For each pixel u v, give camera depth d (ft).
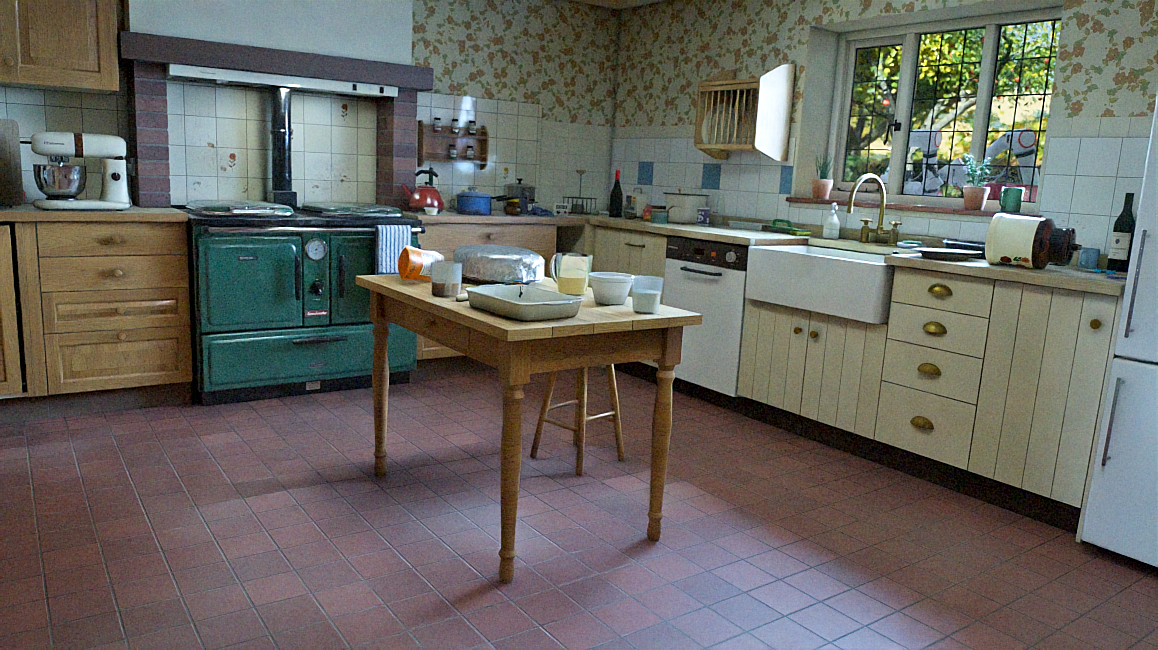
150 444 10.884
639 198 16.948
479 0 16.251
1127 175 10.250
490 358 7.669
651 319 7.921
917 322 10.728
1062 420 9.311
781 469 11.200
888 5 12.837
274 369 12.957
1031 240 9.657
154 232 11.903
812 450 12.071
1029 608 7.711
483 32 16.427
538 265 9.607
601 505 9.672
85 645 6.366
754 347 13.095
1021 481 9.742
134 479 9.687
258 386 12.893
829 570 8.308
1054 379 9.353
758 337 13.012
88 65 11.823
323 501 9.366
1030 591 8.048
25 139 12.331
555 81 17.603
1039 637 7.203
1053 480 9.436
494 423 12.591
